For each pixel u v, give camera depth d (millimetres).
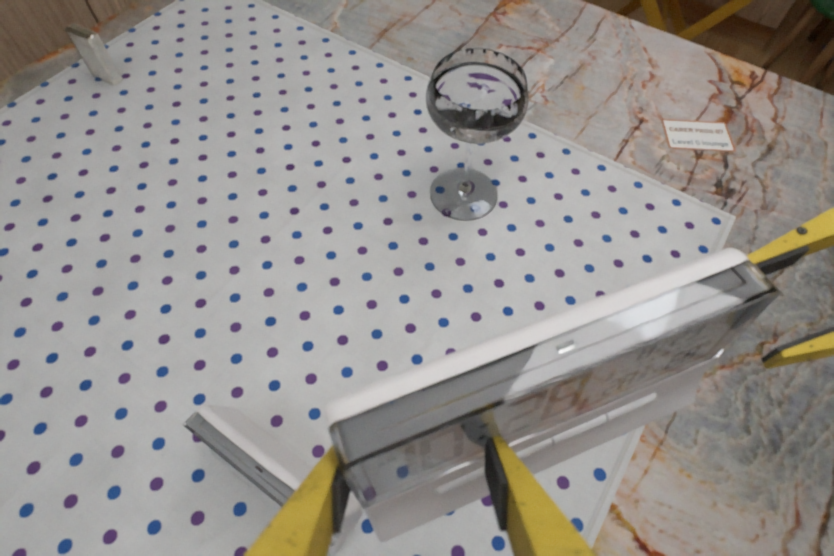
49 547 410
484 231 581
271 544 103
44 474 437
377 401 137
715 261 161
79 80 687
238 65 712
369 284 541
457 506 192
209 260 550
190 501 430
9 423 458
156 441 454
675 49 762
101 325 508
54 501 427
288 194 599
